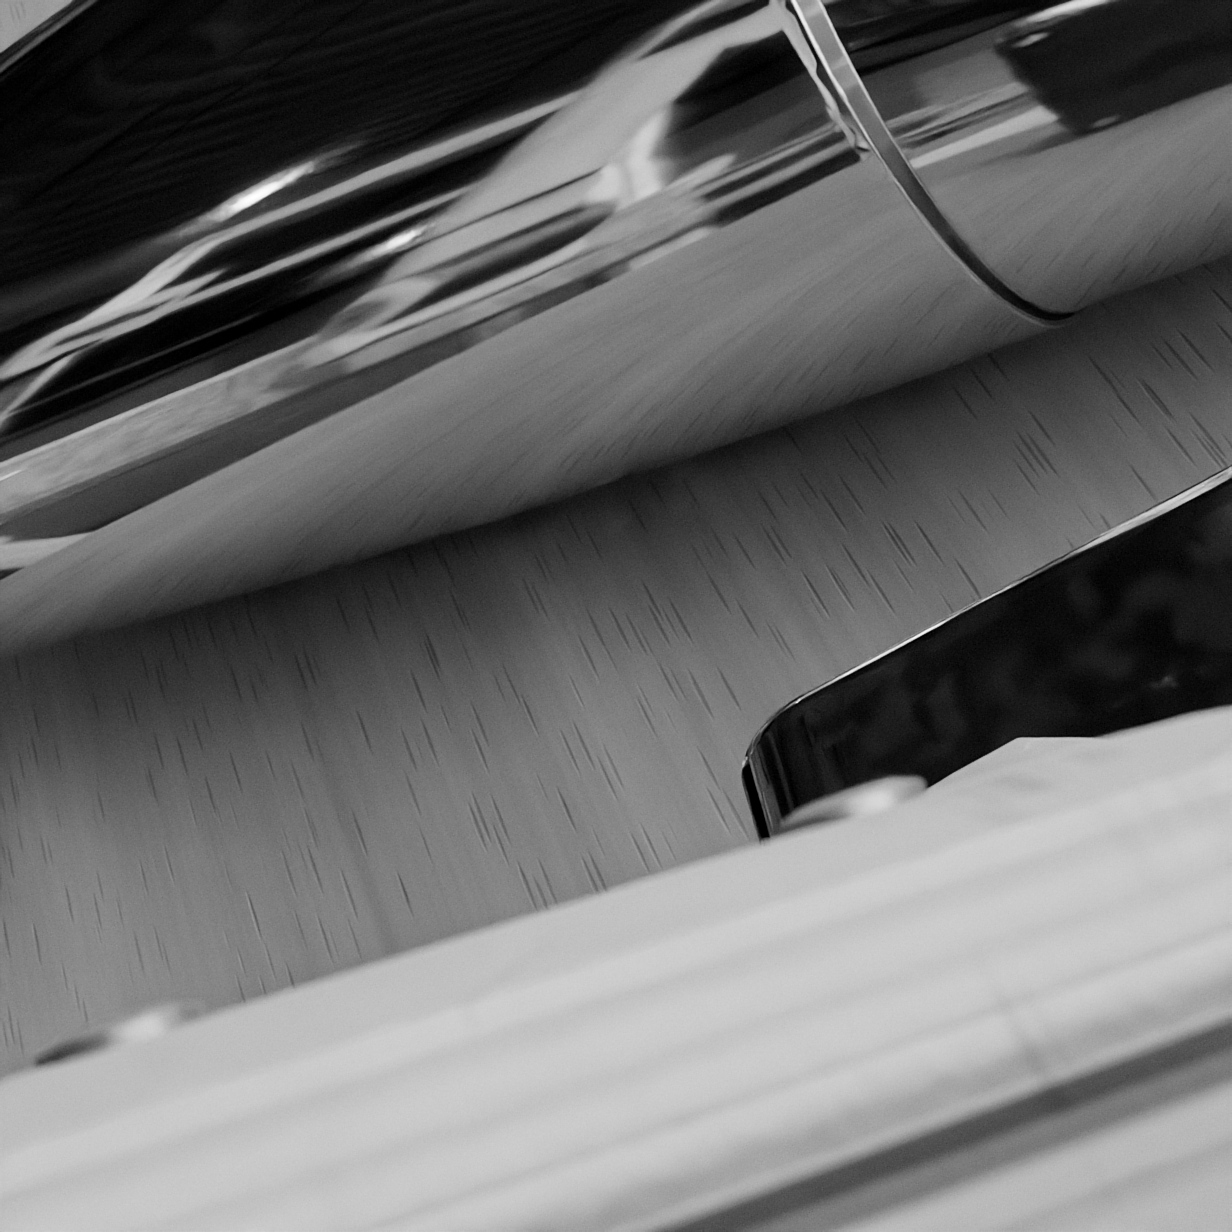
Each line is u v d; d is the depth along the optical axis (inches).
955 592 12.24
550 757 12.99
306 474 12.46
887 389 12.38
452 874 12.89
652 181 10.97
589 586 13.53
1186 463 11.97
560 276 11.34
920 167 10.85
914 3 10.53
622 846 12.42
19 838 14.76
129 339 12.21
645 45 10.73
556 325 11.52
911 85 10.66
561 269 11.32
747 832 12.08
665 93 10.77
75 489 12.80
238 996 13.17
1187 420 12.11
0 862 14.73
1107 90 10.55
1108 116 10.62
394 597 14.27
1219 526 6.94
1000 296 11.38
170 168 11.89
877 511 12.79
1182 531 6.99
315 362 11.94
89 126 12.18
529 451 12.25
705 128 10.79
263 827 13.78
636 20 10.72
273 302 11.83
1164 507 7.07
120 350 12.25
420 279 11.53
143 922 13.84
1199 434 12.03
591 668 13.19
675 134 10.84
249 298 11.87
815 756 7.20
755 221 10.98
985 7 10.47
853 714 7.22
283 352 11.95
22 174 12.40
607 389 11.81
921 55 10.60
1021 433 12.59
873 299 11.28
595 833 12.55
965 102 10.66
